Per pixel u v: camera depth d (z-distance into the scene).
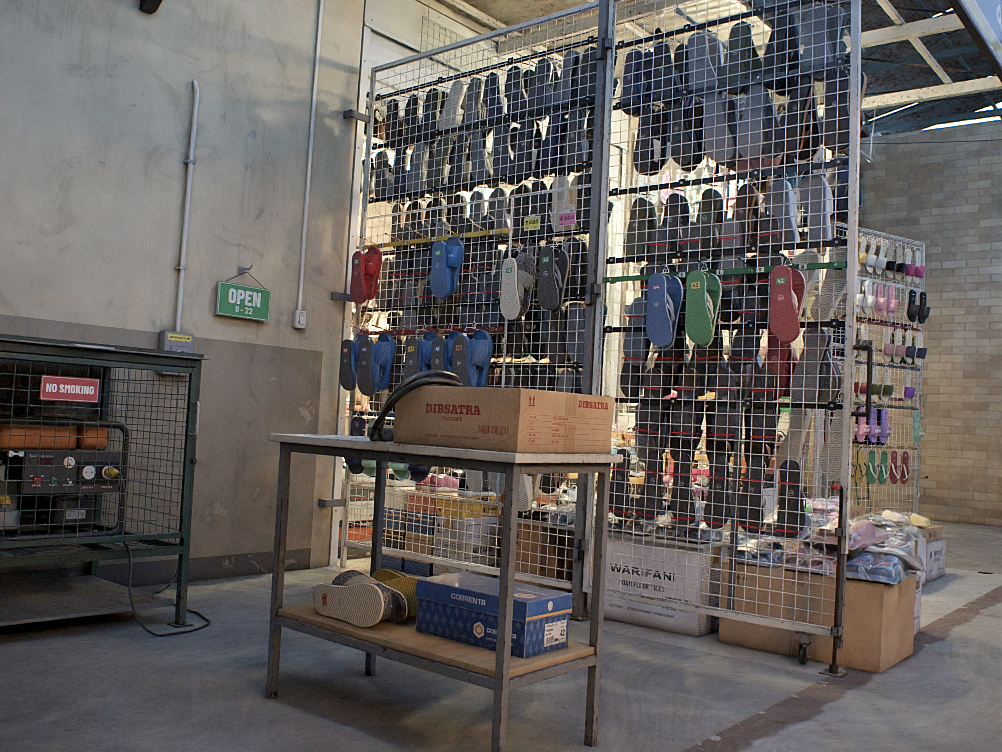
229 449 4.456
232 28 4.446
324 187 4.898
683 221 4.004
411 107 4.864
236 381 4.485
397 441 2.362
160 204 4.164
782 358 3.550
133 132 4.057
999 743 2.489
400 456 2.343
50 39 3.760
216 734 2.291
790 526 3.400
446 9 5.615
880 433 6.853
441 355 4.359
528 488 4.018
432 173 4.756
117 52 3.991
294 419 4.756
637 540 3.902
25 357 2.945
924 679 3.159
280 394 4.688
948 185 9.863
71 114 3.837
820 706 2.798
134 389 3.755
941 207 9.895
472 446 2.195
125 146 4.029
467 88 4.791
